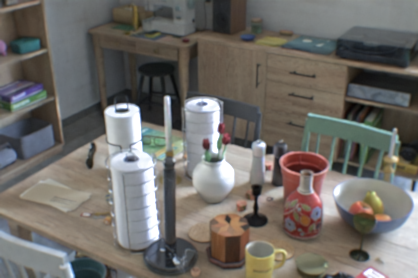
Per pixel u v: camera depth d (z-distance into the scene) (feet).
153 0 12.588
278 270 4.950
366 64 9.900
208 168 5.794
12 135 12.034
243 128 11.991
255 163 6.196
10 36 11.432
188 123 6.177
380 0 10.793
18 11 11.270
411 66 9.763
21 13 11.245
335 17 11.425
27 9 11.097
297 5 11.772
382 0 10.773
